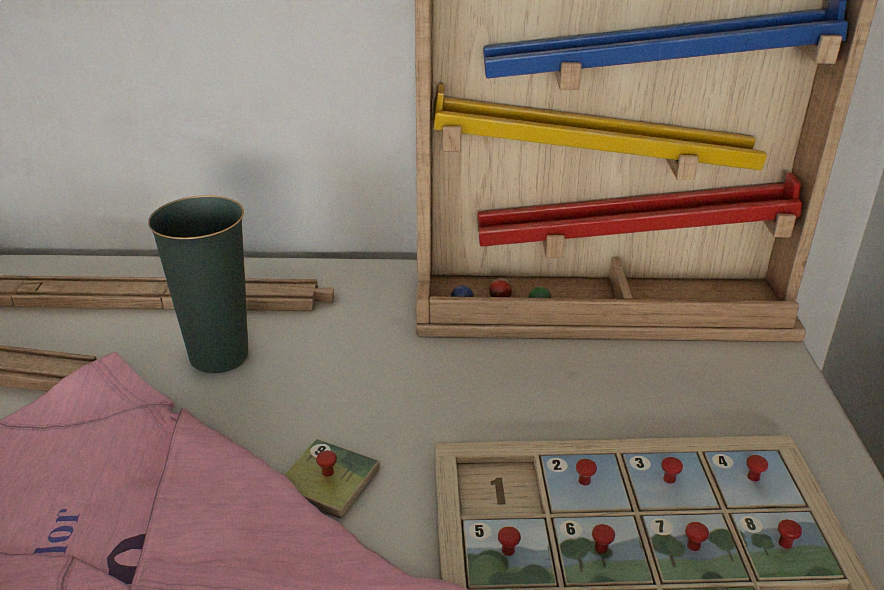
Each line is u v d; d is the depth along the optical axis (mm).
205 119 864
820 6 708
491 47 720
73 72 840
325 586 540
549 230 774
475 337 790
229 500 591
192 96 851
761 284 845
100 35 820
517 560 559
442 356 767
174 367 751
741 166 738
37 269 889
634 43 684
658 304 769
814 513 595
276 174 895
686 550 566
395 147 877
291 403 711
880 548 586
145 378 738
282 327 803
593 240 830
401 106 853
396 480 638
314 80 840
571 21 718
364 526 600
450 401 714
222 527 569
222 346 727
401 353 770
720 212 762
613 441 655
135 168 894
